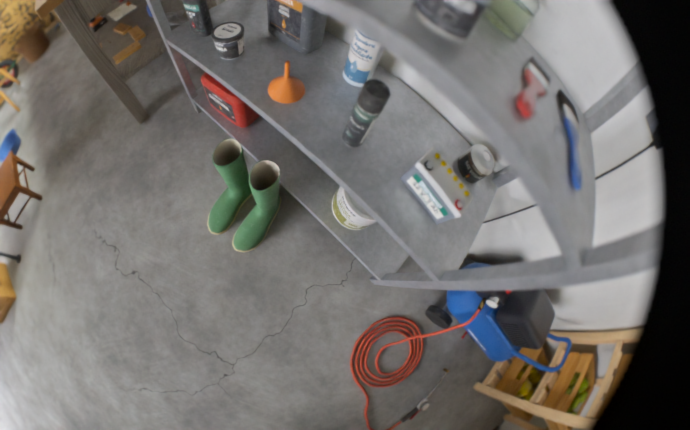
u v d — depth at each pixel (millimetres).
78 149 1167
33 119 1282
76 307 913
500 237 681
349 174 558
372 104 414
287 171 971
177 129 1174
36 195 1027
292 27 600
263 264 988
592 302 268
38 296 913
